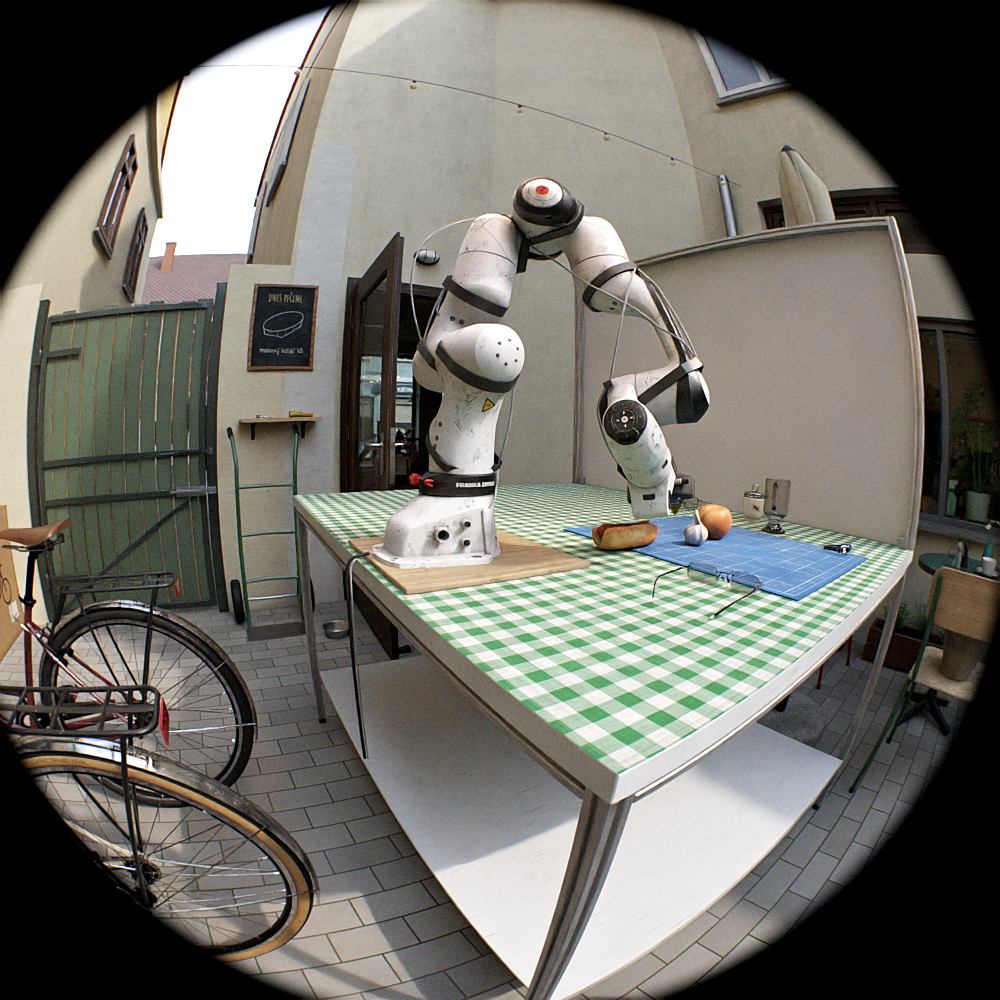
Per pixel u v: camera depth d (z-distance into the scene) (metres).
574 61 2.776
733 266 1.313
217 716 1.608
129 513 2.327
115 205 3.424
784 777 0.981
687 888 0.677
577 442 2.100
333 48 2.582
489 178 3.171
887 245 0.781
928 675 0.928
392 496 1.603
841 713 1.525
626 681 0.417
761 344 1.283
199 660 2.048
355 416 2.810
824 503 1.145
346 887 0.892
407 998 0.540
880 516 0.972
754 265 1.238
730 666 0.427
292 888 0.607
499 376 0.719
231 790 0.564
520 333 3.360
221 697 1.757
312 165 2.469
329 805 1.227
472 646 0.498
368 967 0.624
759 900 0.720
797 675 0.432
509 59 2.901
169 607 2.509
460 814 0.995
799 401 1.191
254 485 2.474
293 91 5.786
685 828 0.879
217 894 0.739
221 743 1.438
